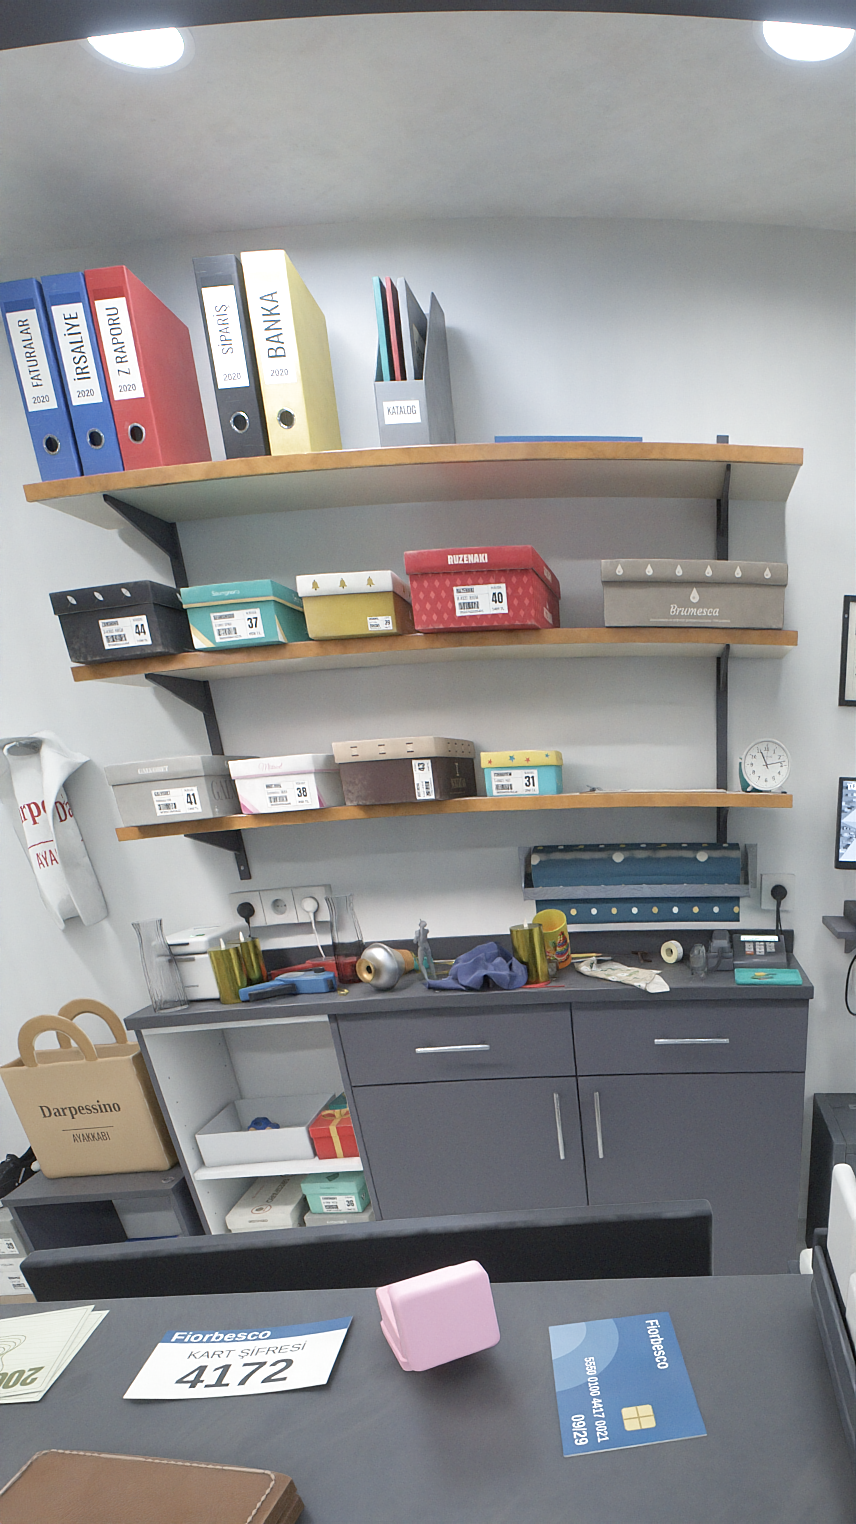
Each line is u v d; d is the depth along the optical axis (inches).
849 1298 12.60
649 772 74.38
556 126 39.79
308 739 69.59
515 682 68.69
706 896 77.15
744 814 77.31
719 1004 73.87
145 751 68.25
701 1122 80.59
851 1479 11.96
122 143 37.14
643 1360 14.08
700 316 53.23
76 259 46.36
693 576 56.01
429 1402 13.15
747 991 72.52
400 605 56.64
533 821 76.14
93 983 80.31
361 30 31.71
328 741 69.90
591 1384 13.54
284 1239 18.77
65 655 62.59
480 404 55.69
